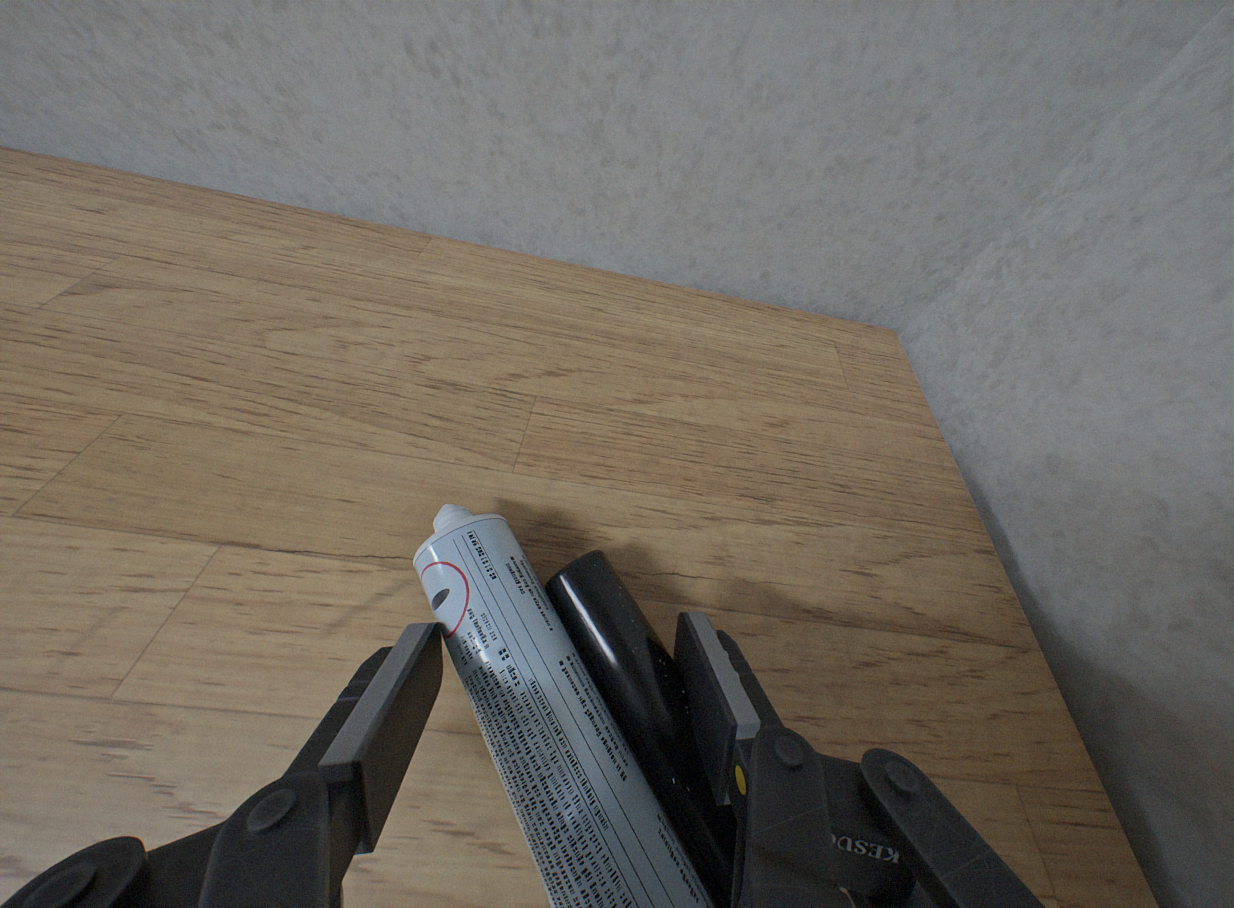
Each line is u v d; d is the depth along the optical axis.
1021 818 0.114
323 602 0.114
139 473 0.125
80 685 0.096
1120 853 0.113
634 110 0.179
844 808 0.064
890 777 0.063
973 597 0.151
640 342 0.201
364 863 0.088
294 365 0.158
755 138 0.184
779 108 0.174
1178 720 0.122
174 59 0.179
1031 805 0.116
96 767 0.089
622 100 0.177
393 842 0.090
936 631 0.141
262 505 0.126
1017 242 0.199
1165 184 0.146
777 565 0.145
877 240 0.219
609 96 0.176
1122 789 0.132
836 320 0.243
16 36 0.177
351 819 0.062
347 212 0.234
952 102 0.167
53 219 0.180
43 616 0.102
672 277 0.251
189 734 0.095
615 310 0.212
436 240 0.220
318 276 0.189
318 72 0.178
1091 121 0.168
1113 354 0.153
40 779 0.087
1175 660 0.125
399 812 0.093
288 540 0.122
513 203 0.220
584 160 0.199
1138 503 0.139
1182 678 0.123
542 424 0.162
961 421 0.214
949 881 0.051
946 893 0.051
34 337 0.146
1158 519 0.134
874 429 0.194
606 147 0.193
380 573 0.121
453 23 0.160
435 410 0.157
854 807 0.064
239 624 0.108
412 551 0.126
